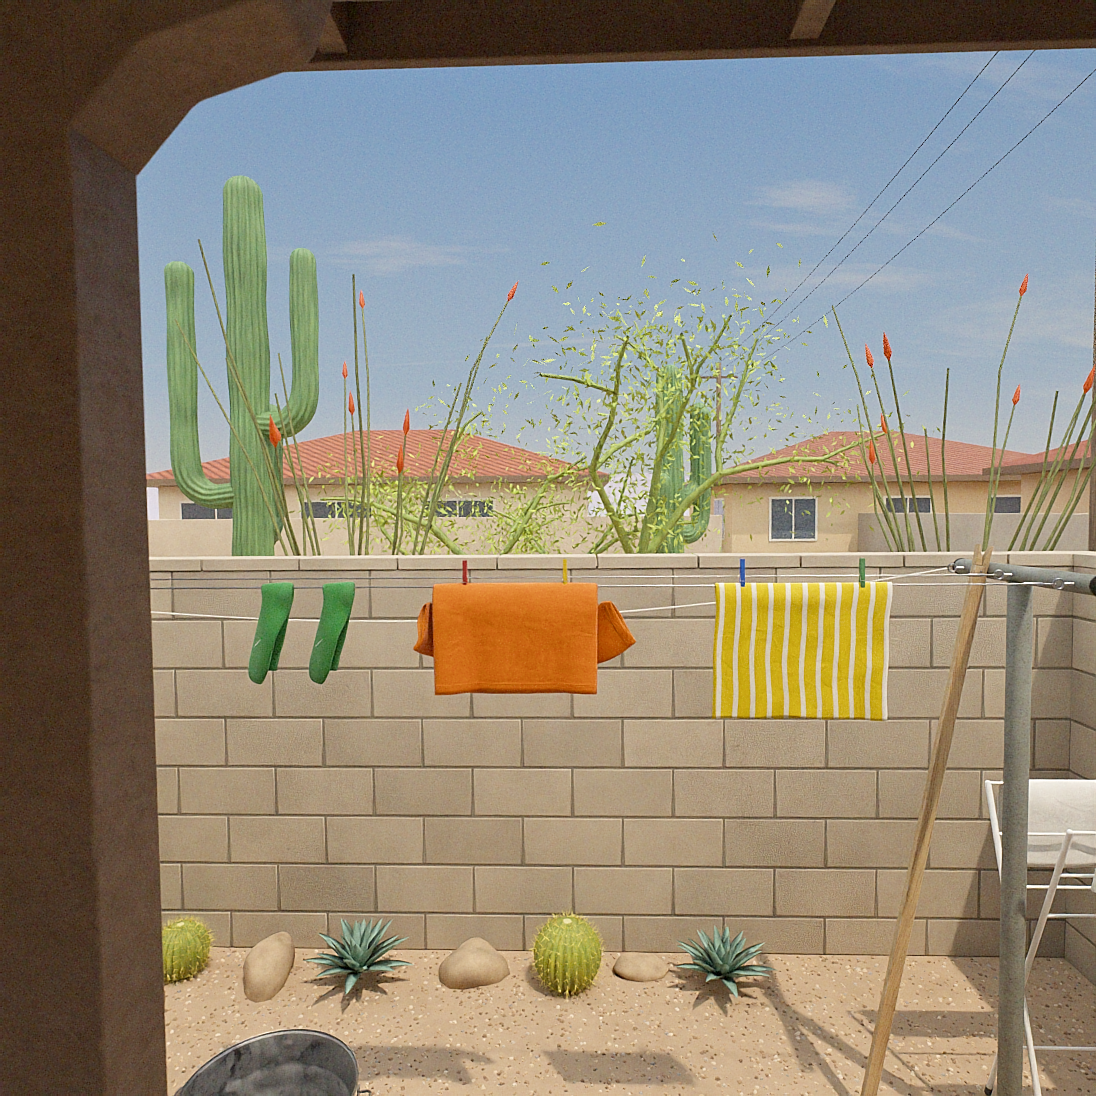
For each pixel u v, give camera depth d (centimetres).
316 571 302.9
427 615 180.1
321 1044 225.1
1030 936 300.1
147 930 65.4
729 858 302.7
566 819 304.2
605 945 285.8
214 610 305.1
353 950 280.3
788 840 301.4
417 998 278.2
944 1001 274.1
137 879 64.0
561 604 176.6
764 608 176.2
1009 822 201.5
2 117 56.0
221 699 306.8
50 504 57.3
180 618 306.0
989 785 224.5
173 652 306.6
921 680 296.5
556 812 304.2
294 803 307.9
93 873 58.6
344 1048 220.3
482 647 178.0
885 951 302.3
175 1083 237.4
